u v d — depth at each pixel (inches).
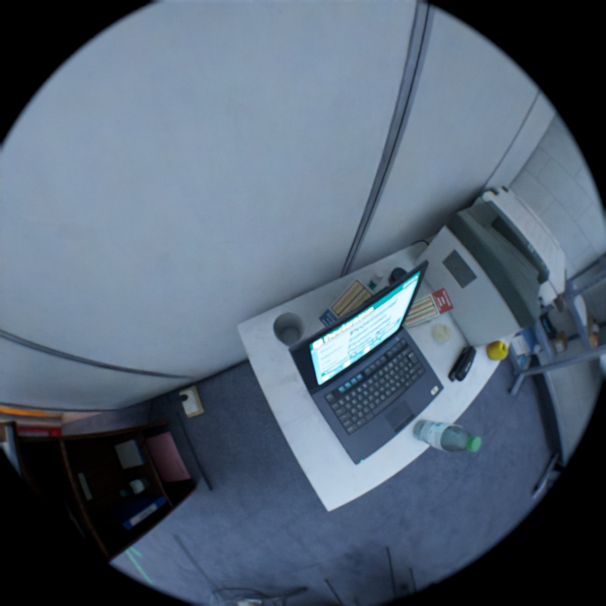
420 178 14.21
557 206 16.33
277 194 10.53
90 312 9.70
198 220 9.51
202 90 4.15
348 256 21.98
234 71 3.92
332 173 10.65
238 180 8.62
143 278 10.60
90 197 4.95
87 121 2.62
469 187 19.95
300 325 18.48
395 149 10.09
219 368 41.31
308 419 16.03
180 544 18.75
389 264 23.86
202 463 33.17
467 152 12.37
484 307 14.44
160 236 8.97
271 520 26.07
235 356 37.88
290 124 6.93
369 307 11.41
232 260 13.78
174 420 37.09
